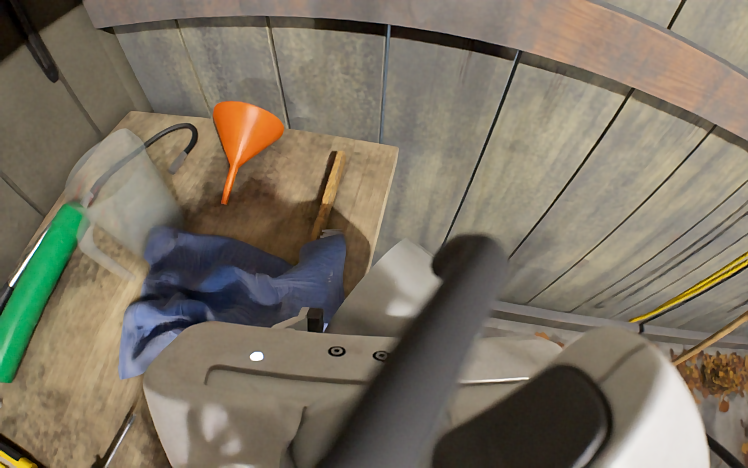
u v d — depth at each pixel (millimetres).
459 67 444
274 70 520
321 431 97
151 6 397
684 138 401
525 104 463
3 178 340
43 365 297
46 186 429
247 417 87
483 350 145
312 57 486
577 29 313
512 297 1052
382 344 150
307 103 570
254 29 457
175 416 89
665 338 1019
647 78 324
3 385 267
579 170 538
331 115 583
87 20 416
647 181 502
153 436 276
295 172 495
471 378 124
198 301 348
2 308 320
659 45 284
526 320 1107
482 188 650
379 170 501
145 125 563
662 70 306
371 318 187
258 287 364
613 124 437
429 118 538
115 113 561
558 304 1024
